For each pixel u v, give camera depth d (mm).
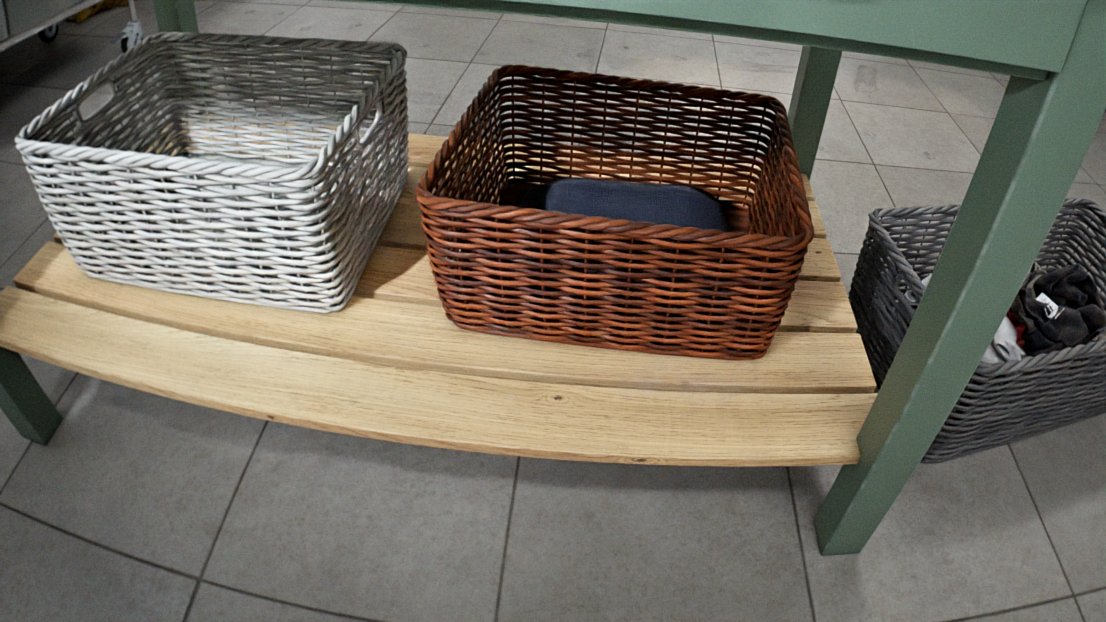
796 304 932
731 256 708
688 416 730
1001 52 416
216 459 708
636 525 799
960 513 877
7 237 881
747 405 758
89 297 637
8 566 435
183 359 617
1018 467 964
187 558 573
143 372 580
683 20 402
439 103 1690
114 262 649
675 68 2139
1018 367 824
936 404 624
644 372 777
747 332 782
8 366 548
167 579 538
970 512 880
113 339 600
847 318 922
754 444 709
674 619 690
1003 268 531
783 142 910
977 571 791
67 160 557
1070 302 1088
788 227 844
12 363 556
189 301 693
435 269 717
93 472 607
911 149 1911
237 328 682
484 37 2125
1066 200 1263
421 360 721
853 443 729
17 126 1180
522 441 657
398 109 919
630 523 800
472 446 643
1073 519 875
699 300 746
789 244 702
